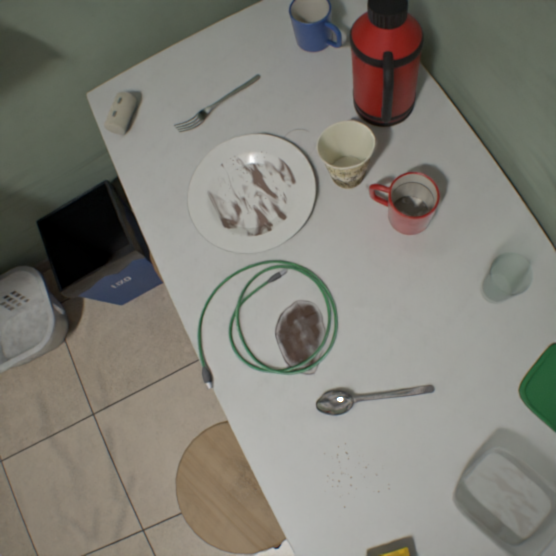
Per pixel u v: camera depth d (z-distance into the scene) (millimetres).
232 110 976
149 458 1564
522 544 720
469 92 876
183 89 1005
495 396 784
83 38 1010
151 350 1651
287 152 918
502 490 746
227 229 901
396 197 865
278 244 875
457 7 754
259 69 992
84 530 1531
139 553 1492
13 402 1672
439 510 753
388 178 898
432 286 841
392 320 837
